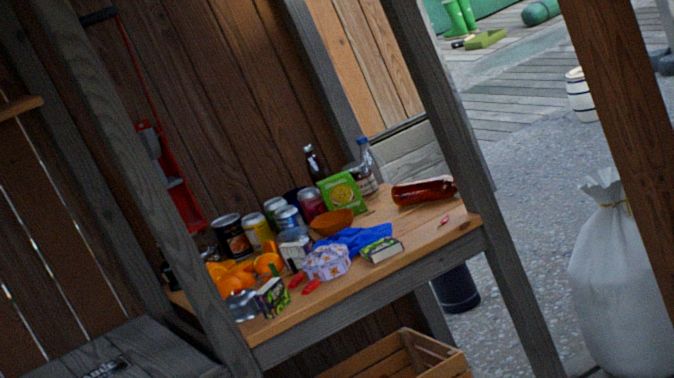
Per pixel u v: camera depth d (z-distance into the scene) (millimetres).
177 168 2860
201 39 2931
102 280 2901
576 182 4954
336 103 3074
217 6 2938
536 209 4807
